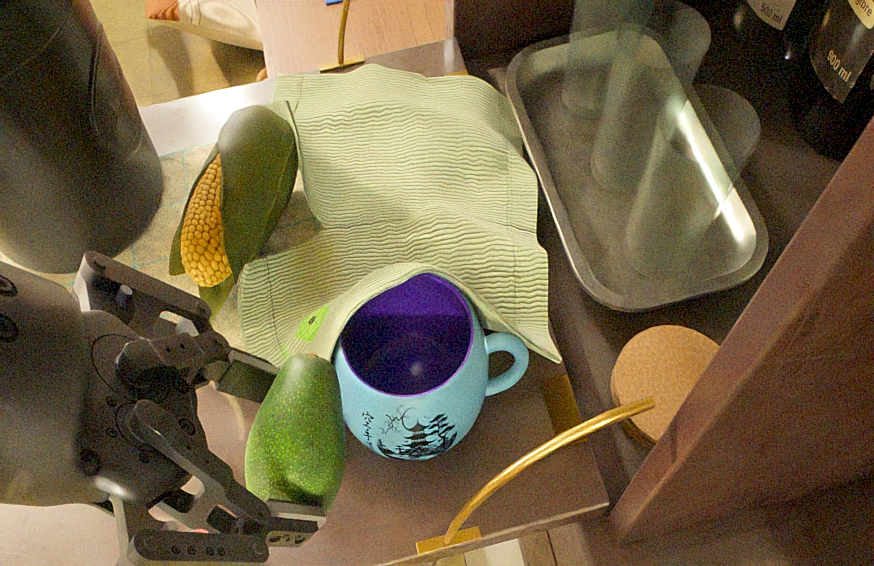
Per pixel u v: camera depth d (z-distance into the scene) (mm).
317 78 478
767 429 250
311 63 777
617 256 433
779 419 243
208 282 376
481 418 372
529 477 358
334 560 345
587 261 433
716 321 414
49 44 315
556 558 501
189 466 218
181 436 218
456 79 470
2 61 299
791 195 448
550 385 378
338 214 424
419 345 384
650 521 328
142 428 206
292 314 394
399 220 417
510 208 424
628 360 387
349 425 339
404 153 439
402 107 443
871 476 366
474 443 367
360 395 311
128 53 1961
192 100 480
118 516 203
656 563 358
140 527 202
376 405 309
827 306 174
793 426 254
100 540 355
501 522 349
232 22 1790
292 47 789
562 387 377
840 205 152
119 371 215
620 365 386
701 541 361
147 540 192
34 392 167
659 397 377
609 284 425
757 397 218
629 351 390
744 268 406
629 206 449
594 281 407
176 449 214
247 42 1845
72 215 377
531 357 386
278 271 408
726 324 413
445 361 380
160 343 230
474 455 364
